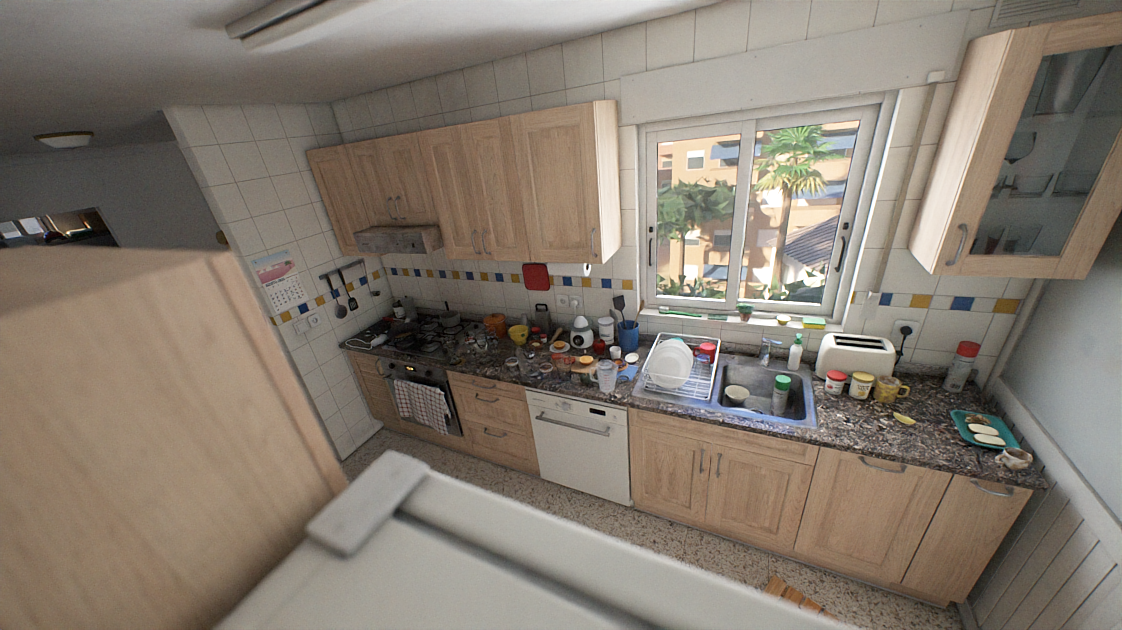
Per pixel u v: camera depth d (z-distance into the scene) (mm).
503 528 341
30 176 3086
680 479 2040
